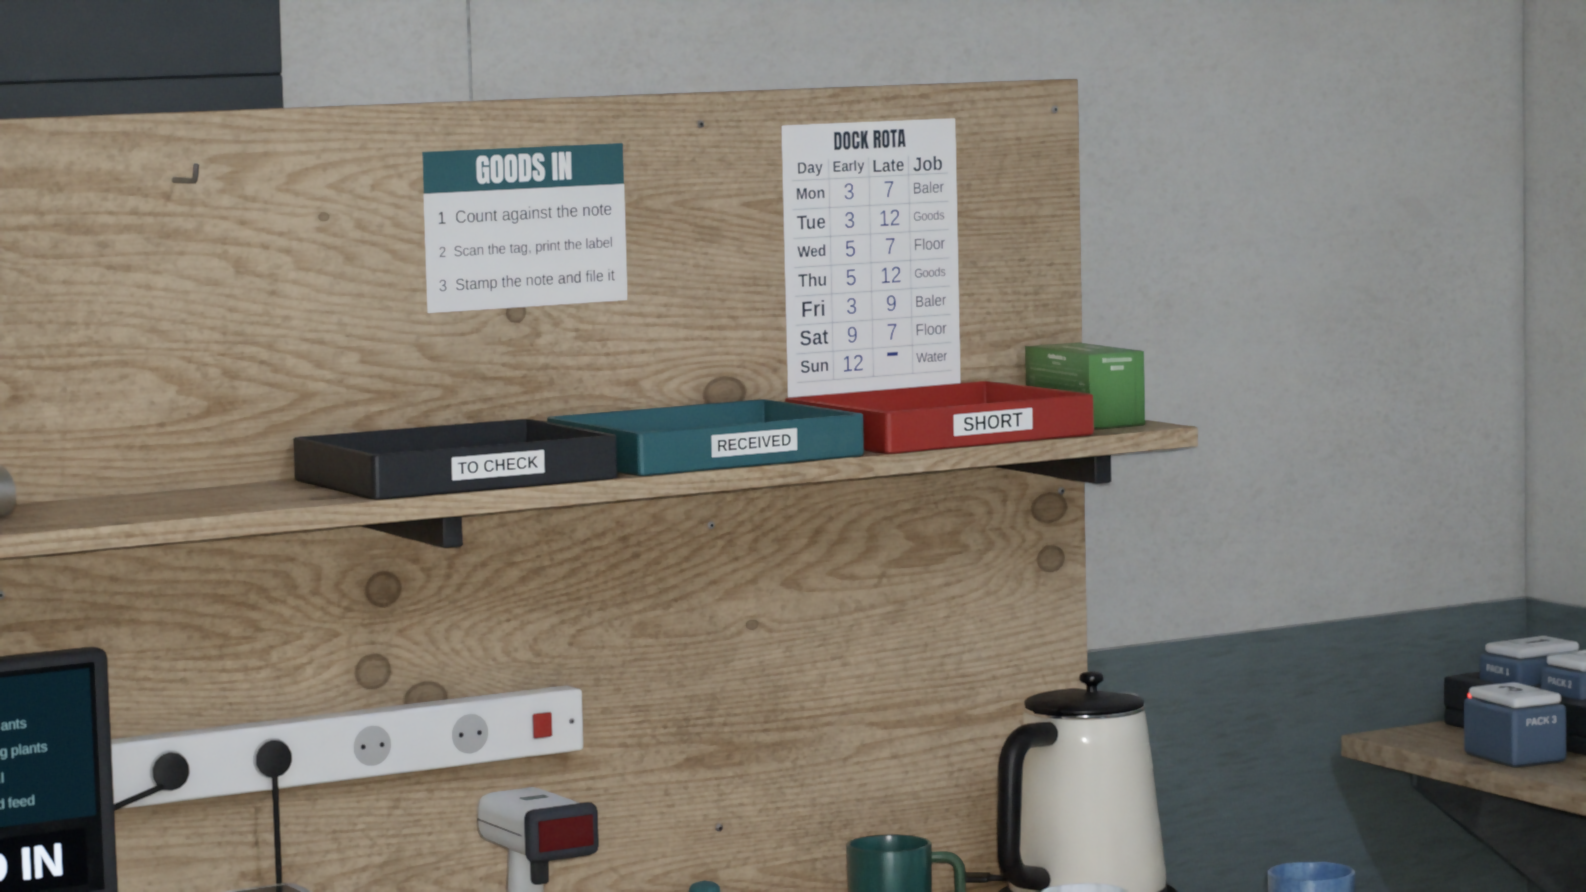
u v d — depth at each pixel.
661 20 3.972
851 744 3.987
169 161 3.573
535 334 3.772
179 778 3.587
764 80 4.037
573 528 3.810
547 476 3.569
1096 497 4.285
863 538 3.974
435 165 3.704
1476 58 4.496
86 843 3.471
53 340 3.533
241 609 3.645
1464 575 4.551
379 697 3.722
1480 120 4.507
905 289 3.973
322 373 3.666
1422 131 4.466
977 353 4.023
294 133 3.631
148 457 3.587
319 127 3.643
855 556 3.971
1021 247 4.039
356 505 3.475
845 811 3.990
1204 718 4.383
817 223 3.916
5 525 3.378
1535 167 4.527
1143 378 3.937
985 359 4.028
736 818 3.928
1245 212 4.353
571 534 3.809
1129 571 4.315
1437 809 4.561
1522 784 4.166
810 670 3.956
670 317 3.843
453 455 3.522
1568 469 4.518
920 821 4.036
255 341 3.630
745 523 3.904
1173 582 4.346
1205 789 4.392
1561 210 4.495
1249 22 4.334
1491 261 4.532
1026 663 4.085
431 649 3.745
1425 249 4.483
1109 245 4.266
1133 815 3.868
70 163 3.527
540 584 3.797
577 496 3.584
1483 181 4.516
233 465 3.629
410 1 3.834
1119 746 3.862
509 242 3.749
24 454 3.528
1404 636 4.515
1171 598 4.347
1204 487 4.356
